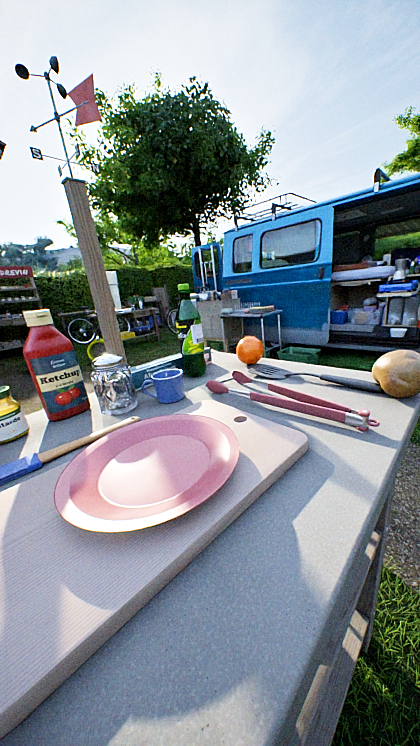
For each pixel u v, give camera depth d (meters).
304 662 0.153
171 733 0.132
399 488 1.338
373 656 0.762
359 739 0.628
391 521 1.168
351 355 3.589
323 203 2.987
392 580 0.945
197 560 0.216
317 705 0.366
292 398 0.479
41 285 6.433
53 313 6.756
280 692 0.142
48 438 0.434
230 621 0.175
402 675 0.718
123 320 7.679
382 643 0.787
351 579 0.214
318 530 0.232
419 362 0.420
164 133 6.397
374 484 0.276
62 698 0.148
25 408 2.855
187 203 7.423
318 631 0.166
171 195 7.677
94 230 1.034
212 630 0.171
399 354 0.445
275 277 3.442
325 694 0.590
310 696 0.374
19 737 0.136
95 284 1.068
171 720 0.137
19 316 5.900
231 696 0.143
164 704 0.142
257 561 0.211
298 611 0.176
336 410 0.387
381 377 0.458
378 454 0.321
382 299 3.578
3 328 6.032
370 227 4.006
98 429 0.449
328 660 0.408
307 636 0.164
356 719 0.657
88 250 1.029
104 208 7.399
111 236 22.055
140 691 0.148
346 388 0.518
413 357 0.430
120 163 6.584
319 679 0.389
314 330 3.298
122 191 6.241
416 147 13.681
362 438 0.355
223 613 0.179
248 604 0.183
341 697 0.584
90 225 1.021
